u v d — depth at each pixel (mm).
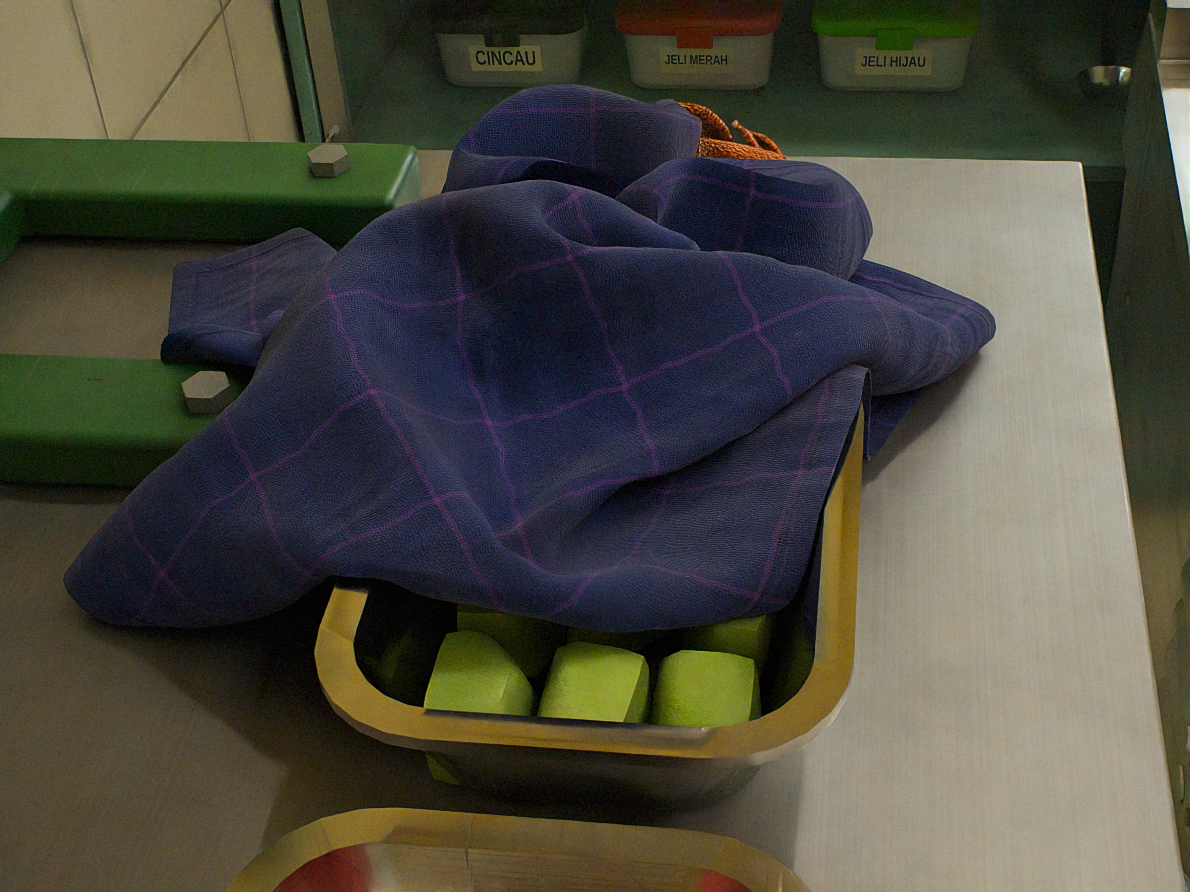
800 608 446
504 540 463
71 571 504
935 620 486
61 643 500
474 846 372
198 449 483
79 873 435
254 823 444
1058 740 449
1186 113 1030
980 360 579
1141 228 1108
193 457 482
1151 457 1008
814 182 563
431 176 698
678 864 365
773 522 454
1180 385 919
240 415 482
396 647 445
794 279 502
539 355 497
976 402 562
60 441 543
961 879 417
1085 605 487
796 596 457
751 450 483
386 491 449
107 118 1228
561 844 371
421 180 682
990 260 626
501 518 470
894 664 474
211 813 448
